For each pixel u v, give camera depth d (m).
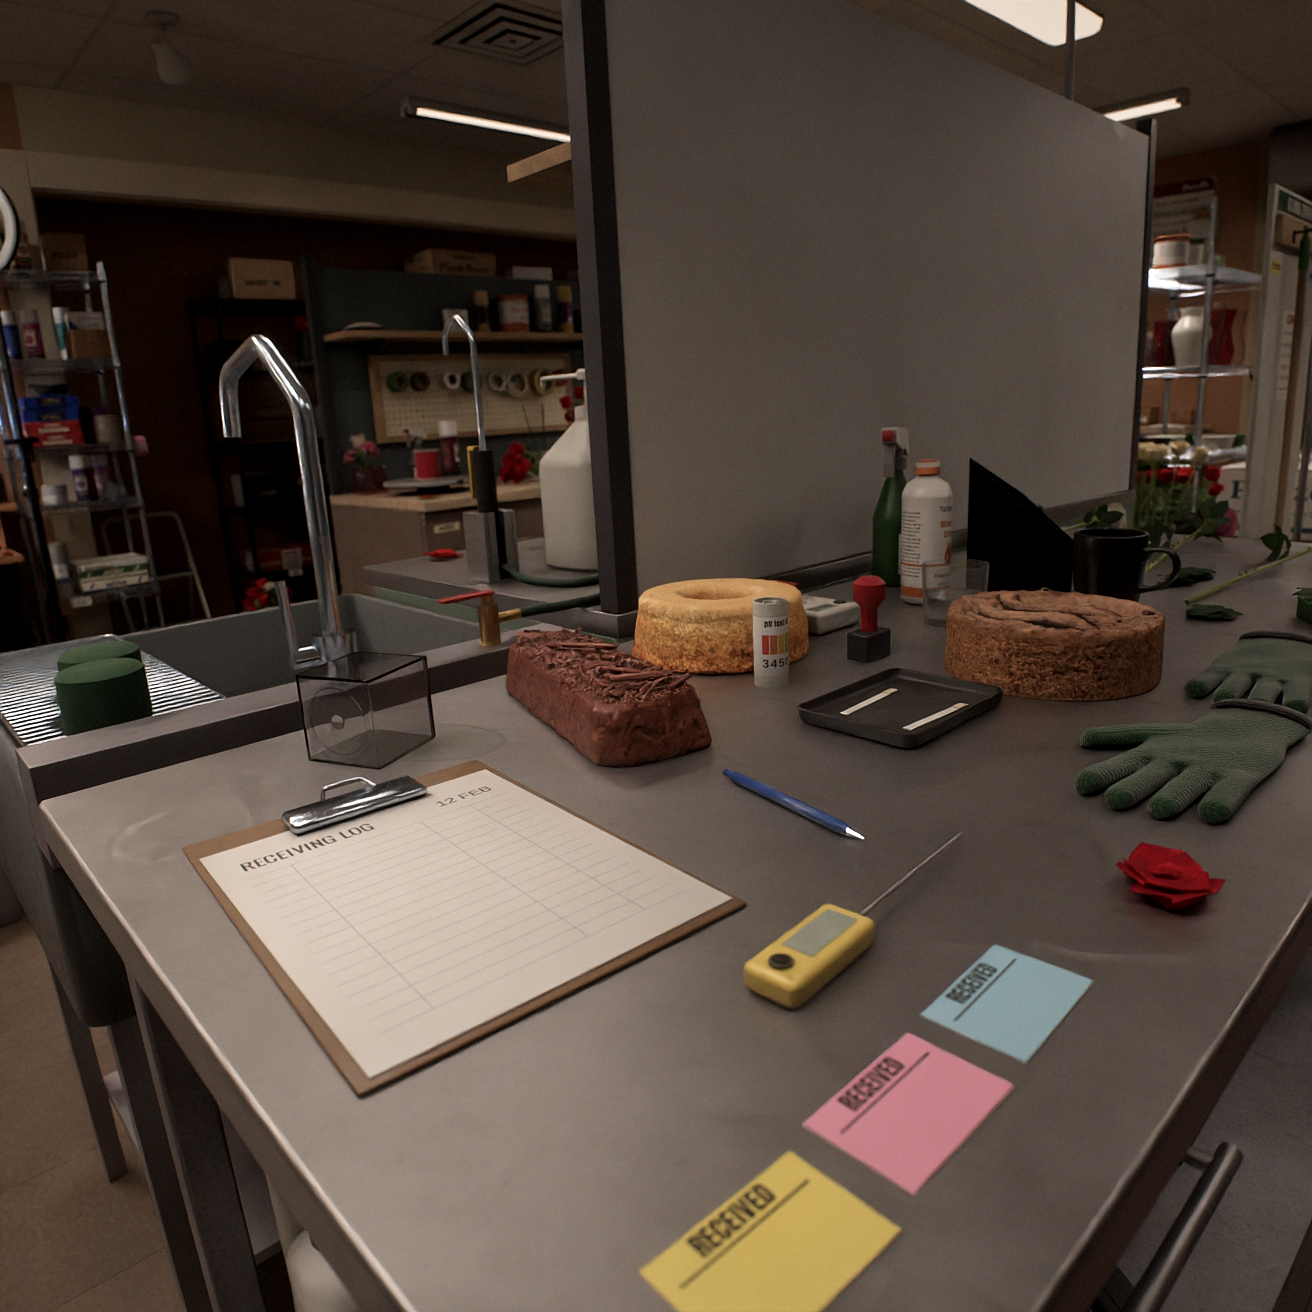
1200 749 0.659
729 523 1.303
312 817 0.635
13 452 4.013
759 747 0.758
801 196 1.302
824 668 0.970
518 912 0.517
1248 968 0.435
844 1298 0.285
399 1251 0.310
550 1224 0.318
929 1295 0.284
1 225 3.601
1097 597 0.956
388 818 0.649
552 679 0.821
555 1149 0.352
